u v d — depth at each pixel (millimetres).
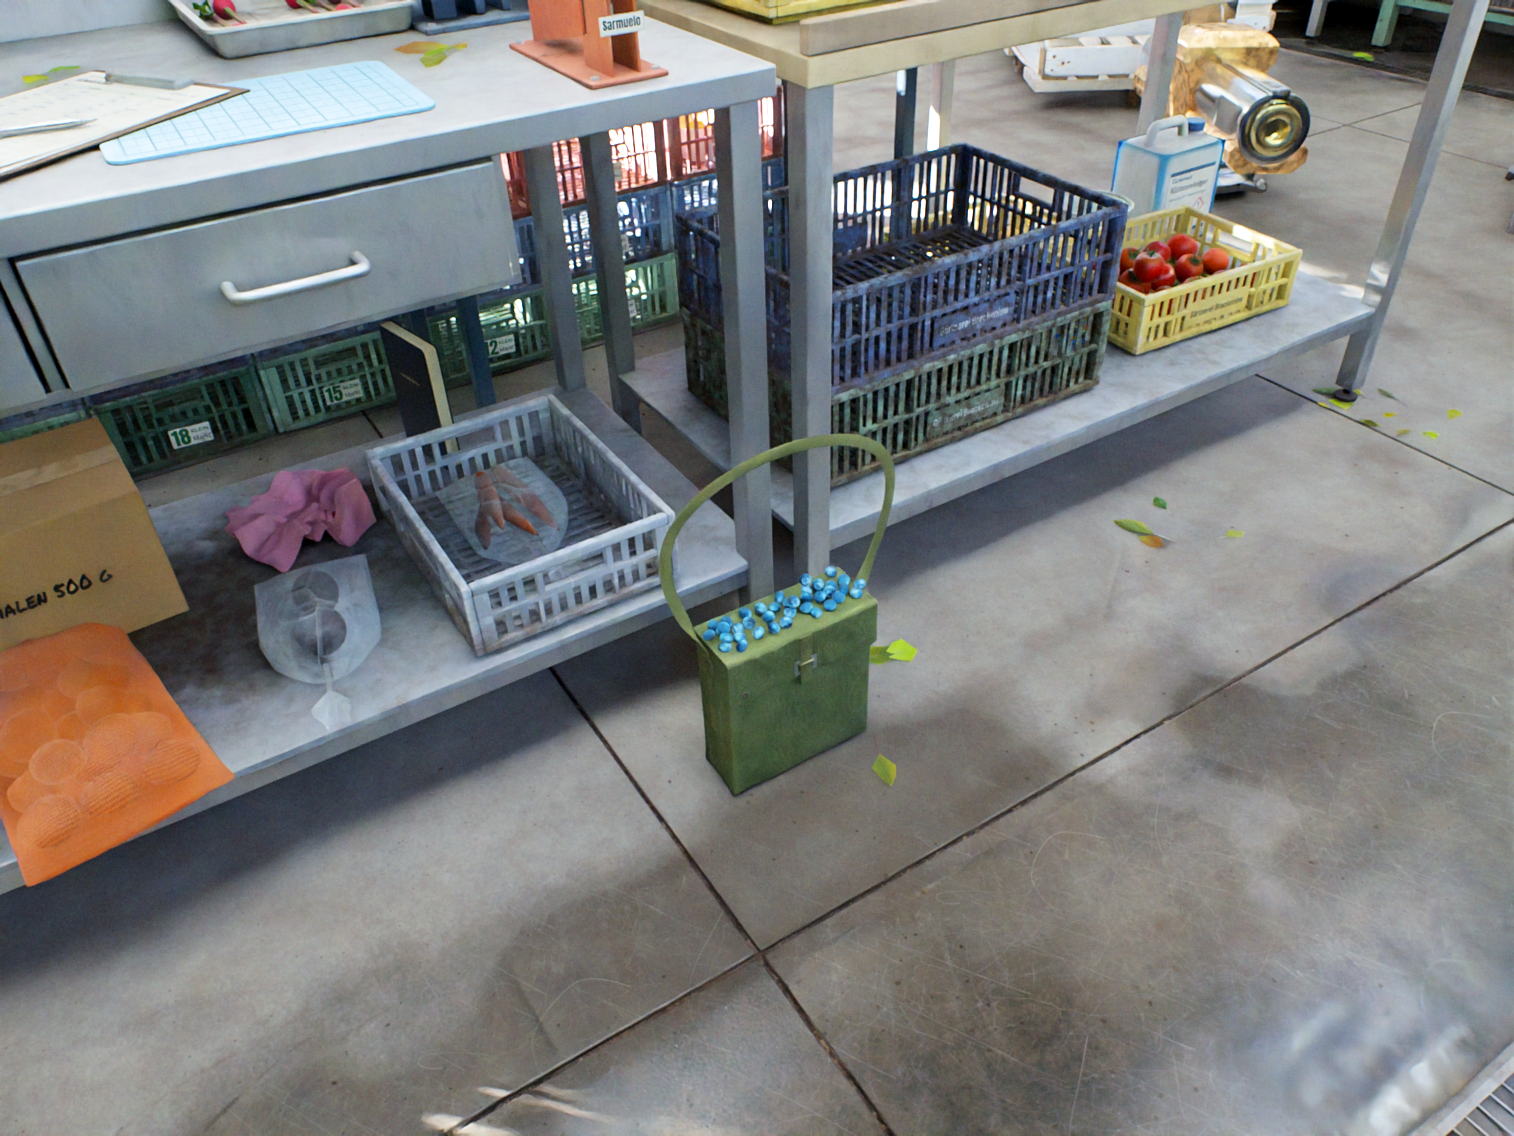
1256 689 1694
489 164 1119
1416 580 1886
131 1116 1226
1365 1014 1279
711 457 1855
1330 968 1326
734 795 1560
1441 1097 1202
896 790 1559
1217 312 2133
